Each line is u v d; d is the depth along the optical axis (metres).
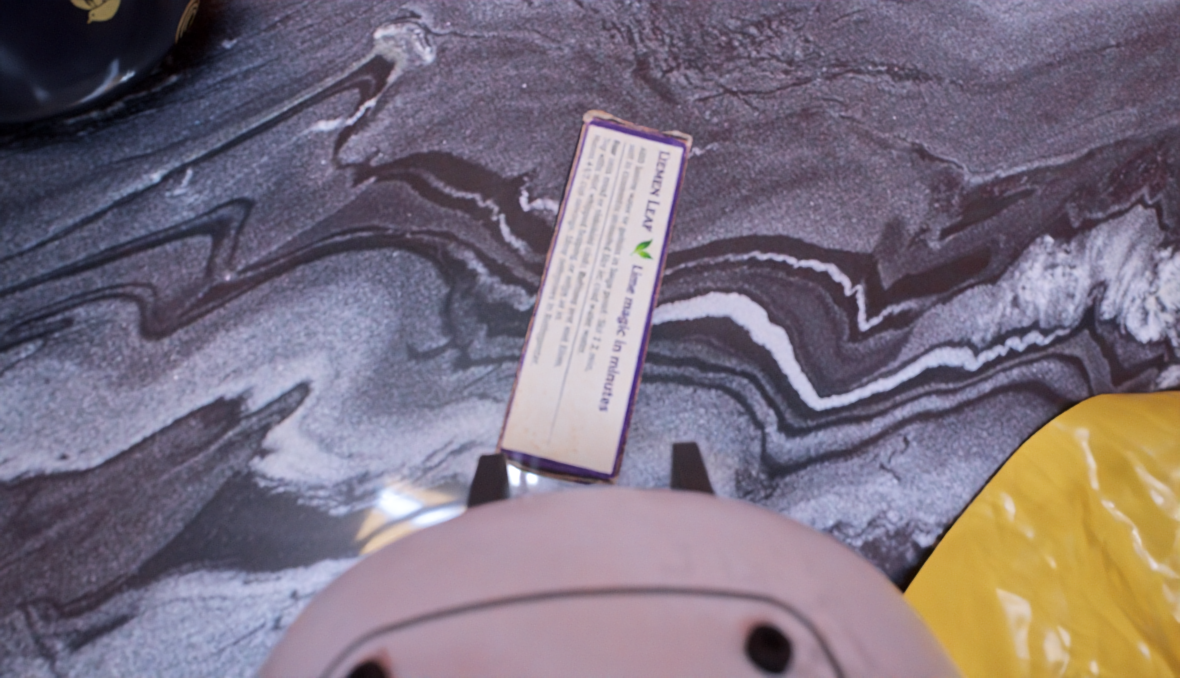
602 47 0.230
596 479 0.116
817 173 0.224
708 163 0.221
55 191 0.193
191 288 0.190
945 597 0.179
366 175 0.206
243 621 0.167
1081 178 0.236
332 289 0.194
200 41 0.213
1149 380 0.215
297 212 0.200
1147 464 0.187
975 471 0.199
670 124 0.223
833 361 0.205
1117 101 0.248
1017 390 0.209
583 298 0.126
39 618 0.162
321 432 0.182
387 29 0.222
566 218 0.131
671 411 0.195
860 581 0.053
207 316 0.188
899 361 0.207
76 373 0.179
